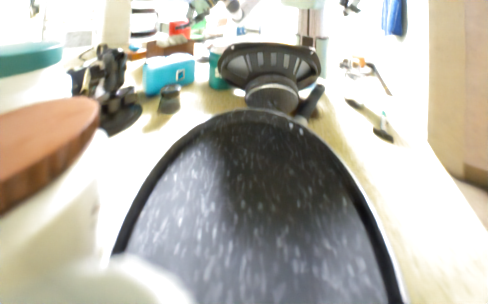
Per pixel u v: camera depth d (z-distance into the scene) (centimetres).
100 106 21.1
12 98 12.1
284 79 23.8
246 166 16.7
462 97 84.1
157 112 25.8
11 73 12.2
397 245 11.1
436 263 10.1
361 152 19.3
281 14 359.4
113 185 14.6
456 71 86.3
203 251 10.3
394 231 11.9
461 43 85.9
